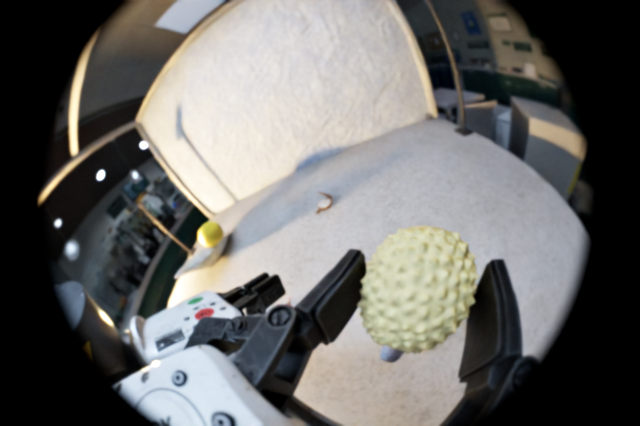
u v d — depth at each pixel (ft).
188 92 1.547
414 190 1.127
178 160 2.291
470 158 0.987
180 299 1.434
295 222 1.565
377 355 0.468
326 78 1.666
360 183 1.535
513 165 0.617
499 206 0.583
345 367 0.474
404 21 0.912
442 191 0.966
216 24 0.916
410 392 0.227
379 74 1.581
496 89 3.454
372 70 1.554
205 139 2.111
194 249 2.314
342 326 0.178
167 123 1.788
